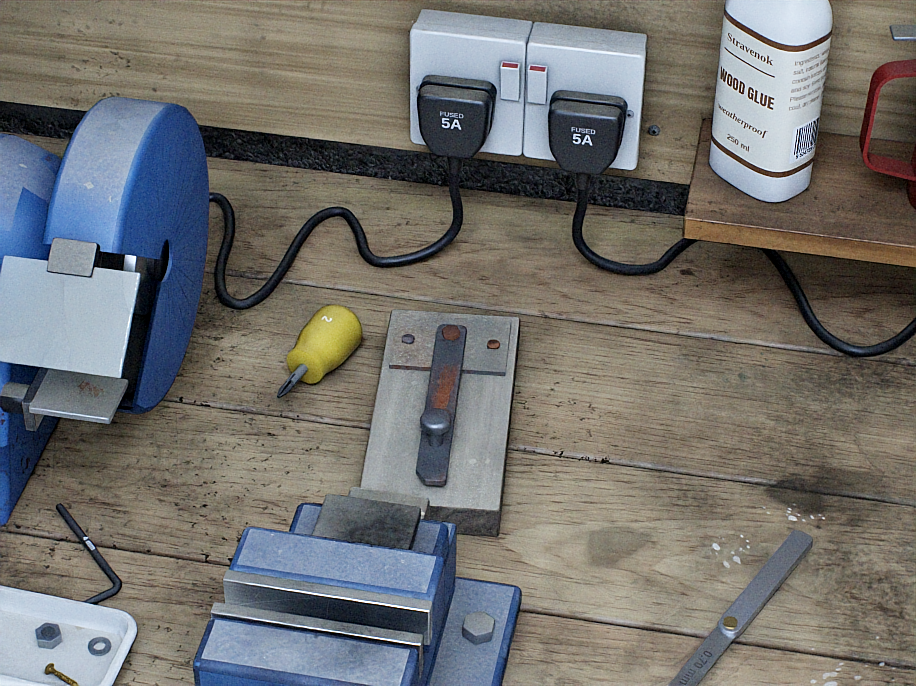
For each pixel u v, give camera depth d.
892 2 1.249
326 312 1.287
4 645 1.118
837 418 1.269
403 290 1.357
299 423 1.260
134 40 1.373
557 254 1.388
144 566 1.169
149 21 1.361
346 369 1.298
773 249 1.248
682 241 1.389
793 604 1.153
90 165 1.075
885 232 1.237
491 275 1.370
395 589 0.989
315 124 1.389
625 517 1.203
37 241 1.114
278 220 1.412
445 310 1.342
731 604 1.153
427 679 1.079
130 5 1.356
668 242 1.399
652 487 1.222
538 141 1.328
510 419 1.255
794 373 1.300
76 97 1.413
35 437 1.216
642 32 1.296
